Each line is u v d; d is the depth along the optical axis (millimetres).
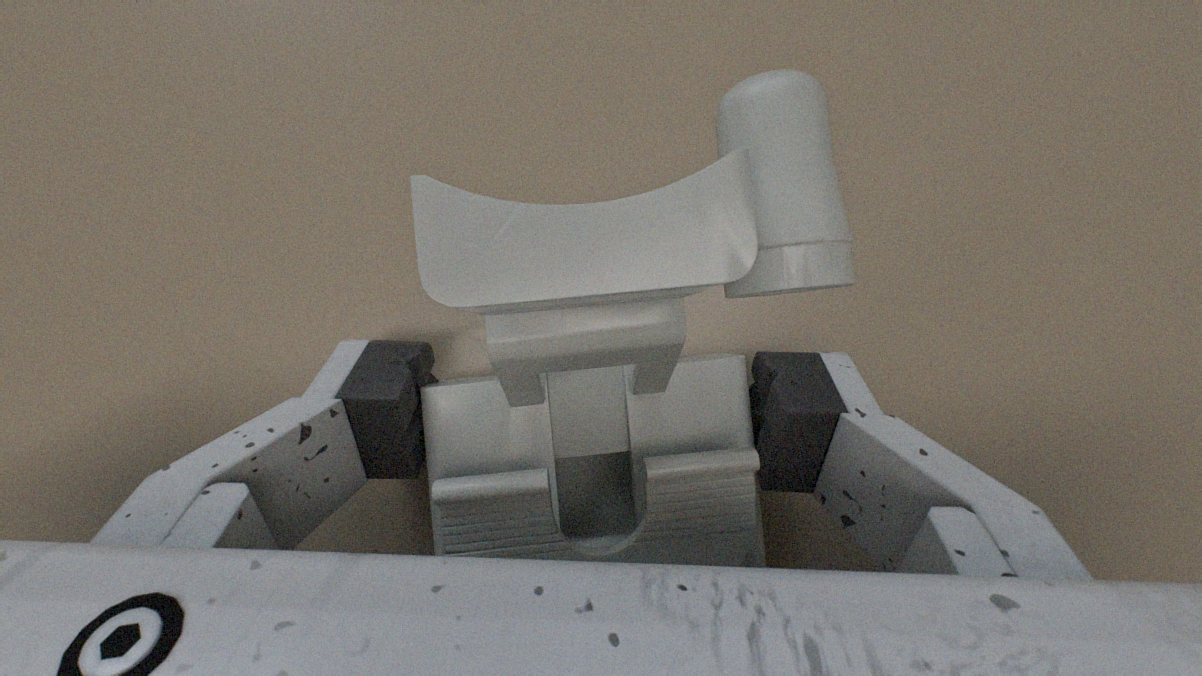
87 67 108
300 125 109
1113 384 114
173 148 108
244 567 51
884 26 114
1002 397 113
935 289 113
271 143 109
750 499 83
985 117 114
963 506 67
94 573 50
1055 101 115
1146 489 114
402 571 51
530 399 84
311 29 109
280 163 109
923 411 112
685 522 83
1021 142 114
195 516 64
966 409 113
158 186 108
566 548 82
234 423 107
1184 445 114
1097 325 114
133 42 108
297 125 109
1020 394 113
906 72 114
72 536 106
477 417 92
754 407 97
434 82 110
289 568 51
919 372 113
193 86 108
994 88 115
